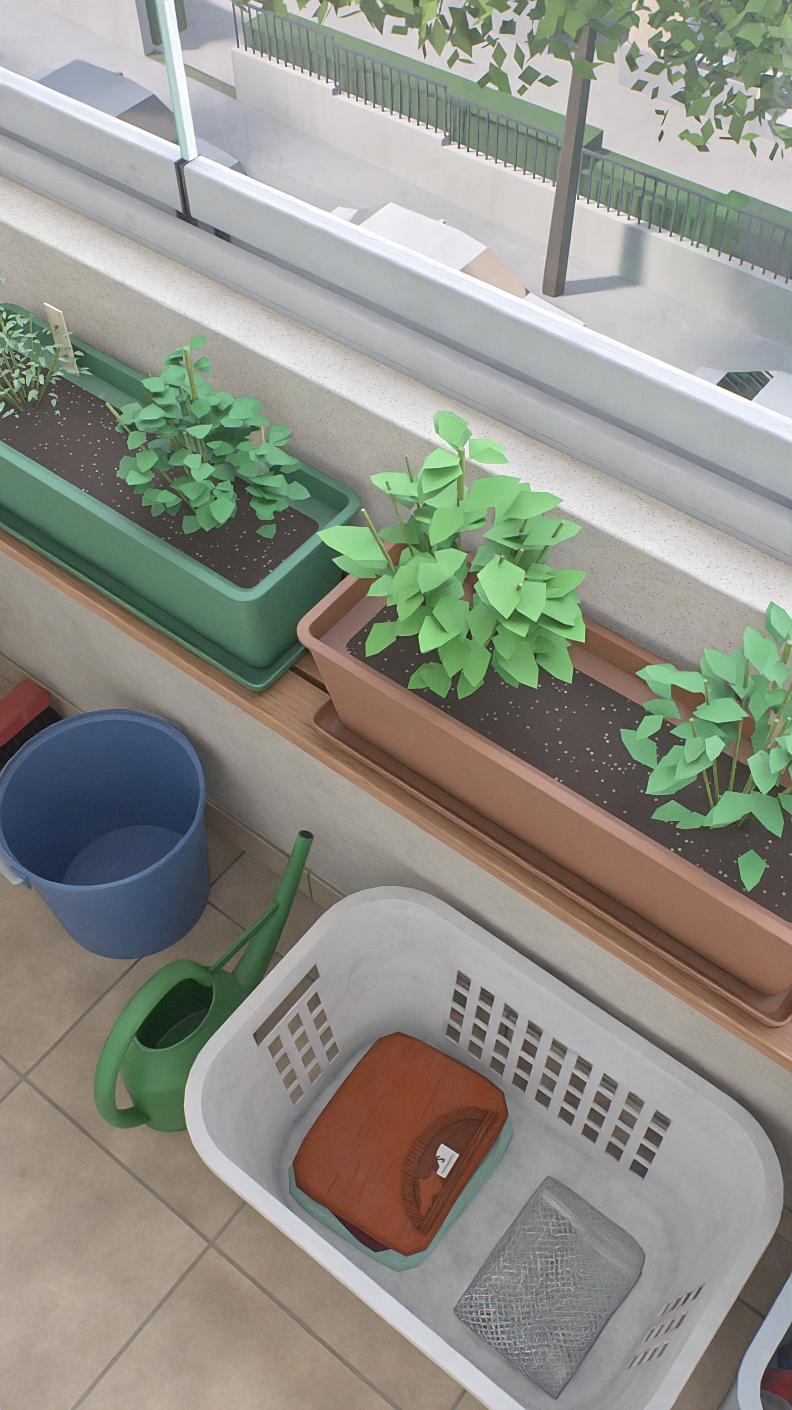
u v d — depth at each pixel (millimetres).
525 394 982
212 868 1874
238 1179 1345
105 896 1615
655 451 941
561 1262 1531
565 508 959
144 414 1013
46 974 1782
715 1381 1465
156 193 1132
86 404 1205
